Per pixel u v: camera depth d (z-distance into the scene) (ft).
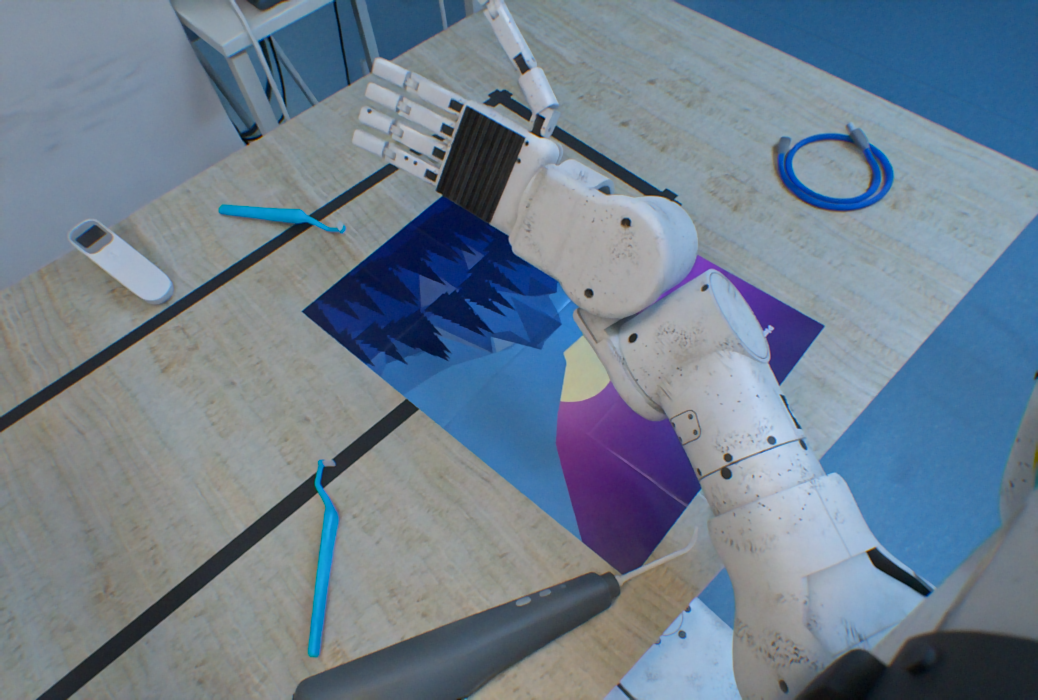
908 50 6.453
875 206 2.262
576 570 1.688
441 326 2.122
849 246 2.178
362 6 4.590
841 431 1.835
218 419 2.000
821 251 2.175
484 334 2.093
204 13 2.869
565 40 2.896
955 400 4.452
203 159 3.383
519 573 1.694
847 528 1.242
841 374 1.929
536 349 2.050
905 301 2.048
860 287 2.088
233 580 1.736
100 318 2.245
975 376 4.536
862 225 2.222
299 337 2.141
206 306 2.239
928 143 2.405
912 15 6.746
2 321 2.269
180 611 1.702
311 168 2.570
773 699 1.192
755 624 1.257
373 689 1.383
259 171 2.583
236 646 1.646
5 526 1.862
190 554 1.781
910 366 4.614
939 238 2.169
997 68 6.218
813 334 2.006
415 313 2.157
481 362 2.039
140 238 2.435
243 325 2.184
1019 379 4.500
